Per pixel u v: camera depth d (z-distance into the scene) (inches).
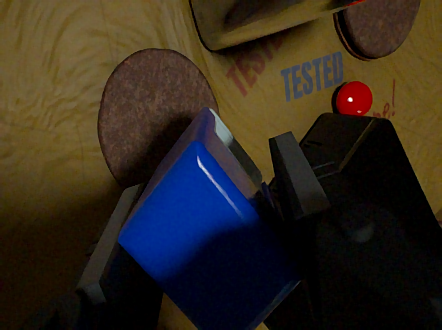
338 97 8.13
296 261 2.80
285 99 7.90
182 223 2.57
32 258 6.27
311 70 8.07
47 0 5.75
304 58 7.94
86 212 6.51
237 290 2.71
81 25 6.00
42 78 5.89
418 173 10.11
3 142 5.82
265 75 7.59
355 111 8.12
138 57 5.96
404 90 9.37
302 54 7.90
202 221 2.57
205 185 2.50
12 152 5.89
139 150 6.20
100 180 6.52
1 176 5.88
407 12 8.26
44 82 5.91
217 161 2.60
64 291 6.58
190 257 2.64
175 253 2.63
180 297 2.72
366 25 7.83
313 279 2.38
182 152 2.56
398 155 6.84
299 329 6.51
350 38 8.21
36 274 6.34
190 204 2.54
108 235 2.88
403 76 9.27
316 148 3.26
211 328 2.79
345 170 6.43
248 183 3.20
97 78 6.23
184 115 6.44
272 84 7.70
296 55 7.84
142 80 6.04
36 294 6.40
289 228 3.11
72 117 6.16
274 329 6.26
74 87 6.10
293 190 2.49
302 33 7.81
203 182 2.50
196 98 6.49
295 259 2.82
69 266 6.55
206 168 2.48
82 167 6.36
